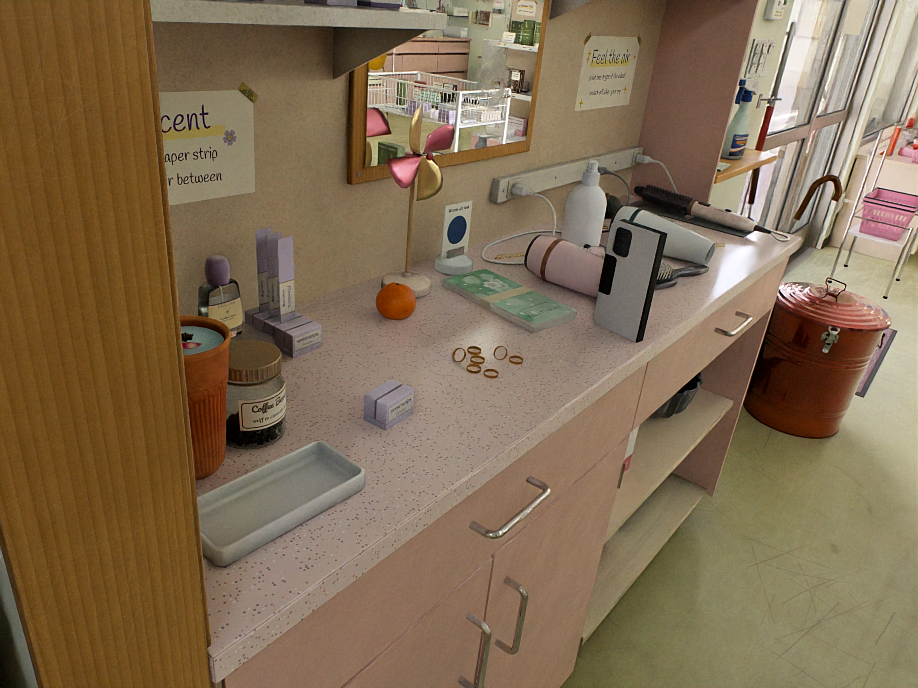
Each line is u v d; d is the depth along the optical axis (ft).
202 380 2.042
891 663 5.357
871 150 15.047
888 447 8.145
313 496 2.215
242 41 2.800
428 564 2.506
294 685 2.095
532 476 2.948
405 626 2.533
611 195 5.417
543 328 3.508
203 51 2.687
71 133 1.034
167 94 2.633
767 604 5.791
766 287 5.288
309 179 3.315
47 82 0.986
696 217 5.657
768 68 8.209
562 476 3.261
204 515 2.095
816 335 7.616
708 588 5.895
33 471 1.171
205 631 1.682
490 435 2.637
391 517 2.185
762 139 8.419
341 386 2.856
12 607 1.328
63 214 1.065
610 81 5.245
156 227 1.193
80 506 1.264
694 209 5.541
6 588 1.311
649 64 5.653
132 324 1.221
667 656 5.237
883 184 14.439
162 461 1.374
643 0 5.216
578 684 4.955
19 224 1.021
